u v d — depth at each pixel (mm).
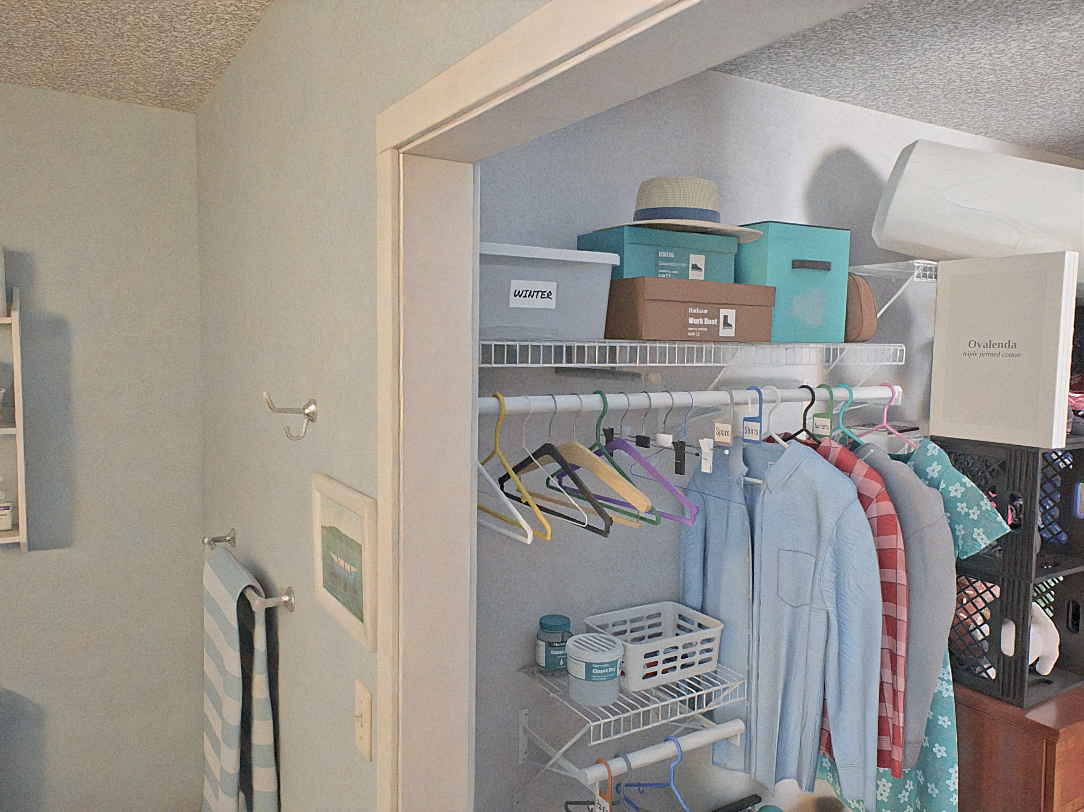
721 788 2286
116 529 2531
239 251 2072
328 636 1502
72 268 2418
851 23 1768
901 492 1865
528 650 1906
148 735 2628
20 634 2421
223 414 2327
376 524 1246
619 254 1689
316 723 1584
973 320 2038
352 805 1403
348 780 1419
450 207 1179
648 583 2088
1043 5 1678
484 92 888
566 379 1905
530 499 1377
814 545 1781
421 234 1159
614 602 2033
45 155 2364
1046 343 1895
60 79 2256
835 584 1696
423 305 1168
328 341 1451
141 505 2563
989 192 1999
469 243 1200
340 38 1339
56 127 2373
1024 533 1955
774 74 2100
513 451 1843
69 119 2388
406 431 1169
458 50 970
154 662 2619
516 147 1788
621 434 1643
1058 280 1870
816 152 2297
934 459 1968
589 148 1890
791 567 1797
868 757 1683
